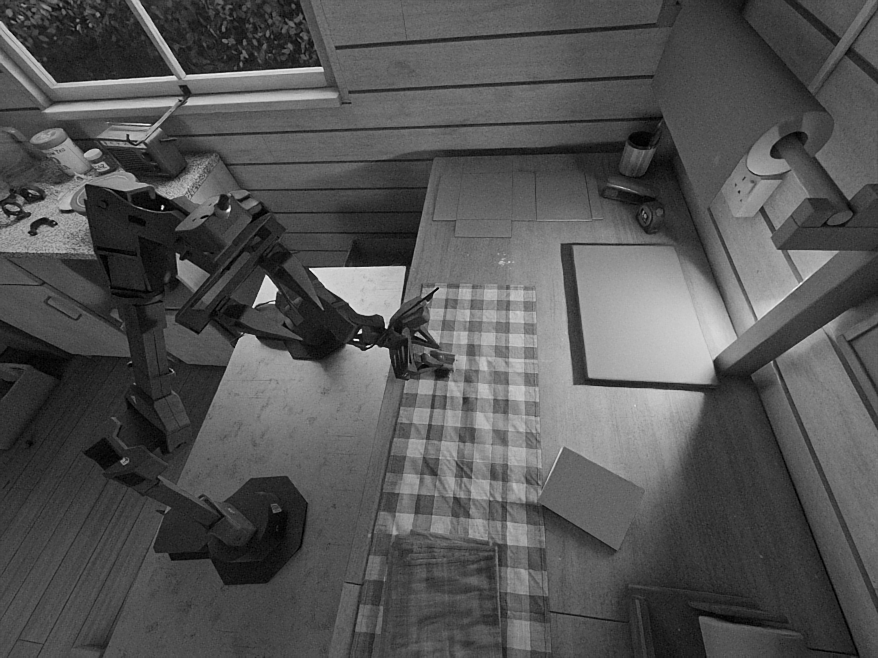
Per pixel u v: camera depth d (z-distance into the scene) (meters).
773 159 0.496
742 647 0.411
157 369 0.425
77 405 1.860
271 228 0.411
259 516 0.711
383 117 1.200
